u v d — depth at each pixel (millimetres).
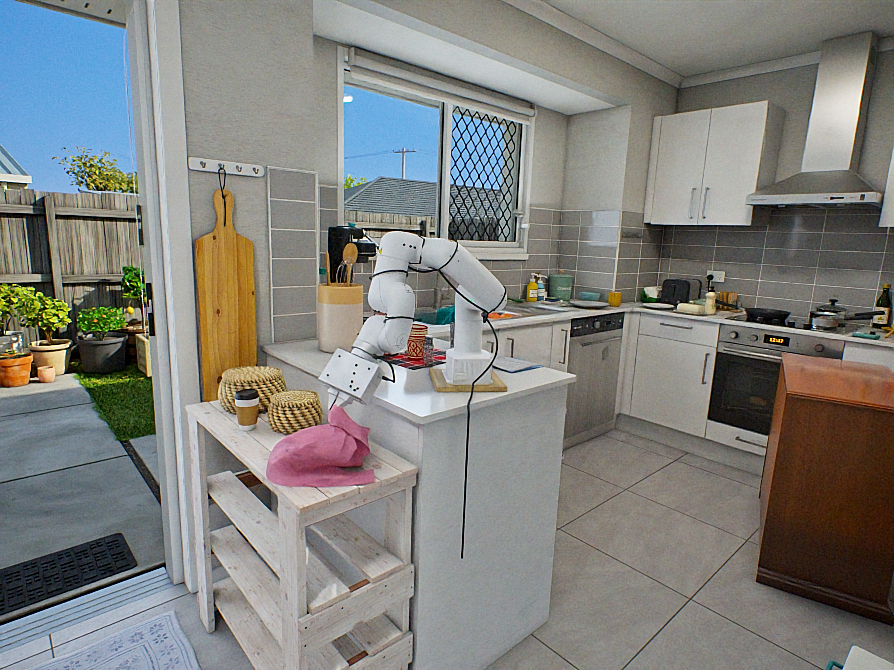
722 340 3011
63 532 2181
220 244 1698
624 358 3473
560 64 2742
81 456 2895
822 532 1911
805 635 1760
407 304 1225
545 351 2852
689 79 3552
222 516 1888
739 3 2446
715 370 3059
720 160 3184
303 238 1916
